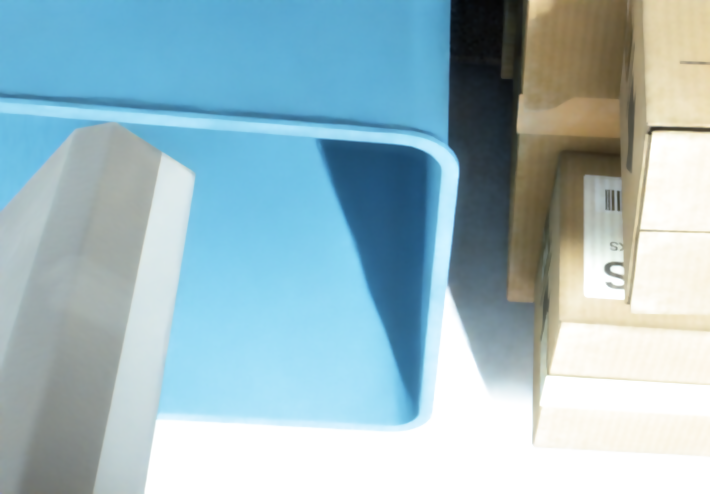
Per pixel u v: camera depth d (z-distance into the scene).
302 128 0.991
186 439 1.343
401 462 1.353
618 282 1.158
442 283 1.140
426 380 1.254
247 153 1.459
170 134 1.458
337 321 1.367
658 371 1.185
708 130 0.934
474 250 1.503
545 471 1.364
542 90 1.170
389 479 1.342
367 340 1.360
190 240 1.393
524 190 1.272
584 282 1.153
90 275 0.095
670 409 1.232
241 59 1.029
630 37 1.052
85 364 0.088
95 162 0.106
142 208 0.106
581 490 1.357
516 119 1.278
